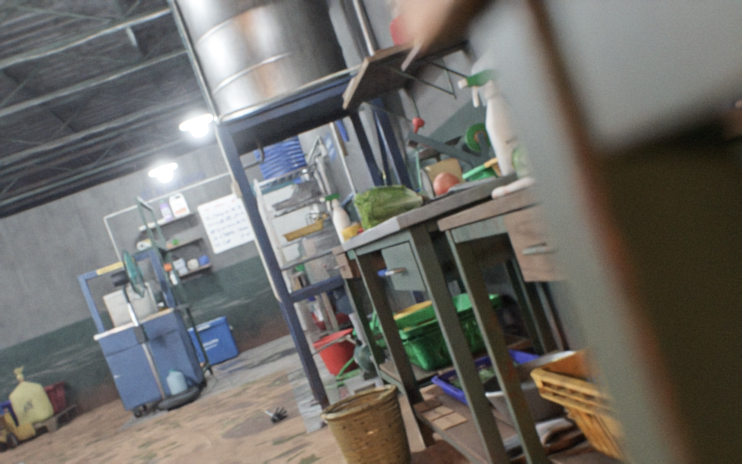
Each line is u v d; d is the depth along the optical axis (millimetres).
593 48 138
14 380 10836
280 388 6108
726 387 153
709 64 110
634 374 158
